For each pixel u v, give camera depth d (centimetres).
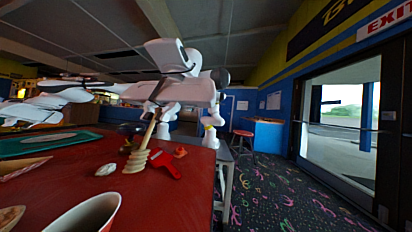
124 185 26.5
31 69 515.9
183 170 34.6
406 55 60.3
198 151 51.2
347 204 73.9
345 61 90.4
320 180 99.6
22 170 27.3
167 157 40.6
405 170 56.5
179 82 15.2
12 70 469.8
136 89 15.7
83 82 41.2
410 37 59.7
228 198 52.6
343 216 64.5
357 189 73.9
